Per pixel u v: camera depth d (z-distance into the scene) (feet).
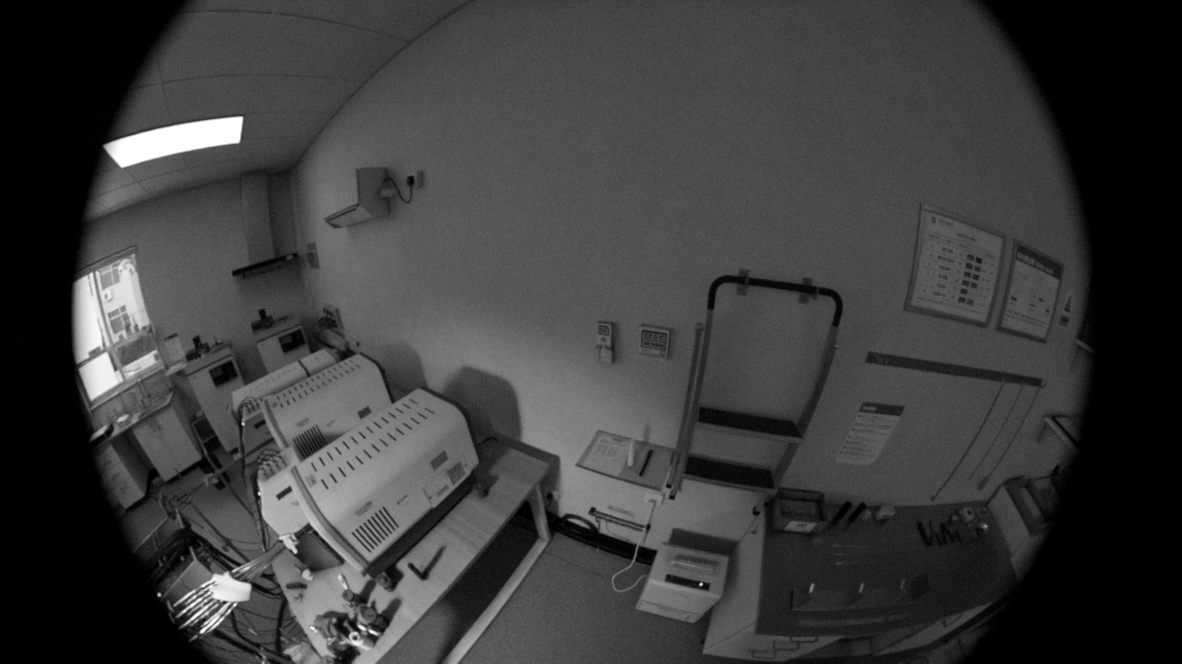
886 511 2.055
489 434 5.317
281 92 2.731
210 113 1.676
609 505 4.530
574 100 2.632
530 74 2.696
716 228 2.523
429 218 4.137
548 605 3.628
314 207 6.672
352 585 1.808
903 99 1.157
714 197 2.432
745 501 3.316
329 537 1.496
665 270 2.880
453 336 4.758
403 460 2.423
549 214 3.230
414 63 3.291
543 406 4.315
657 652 2.663
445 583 2.212
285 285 8.366
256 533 2.979
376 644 1.254
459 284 4.267
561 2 2.178
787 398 2.681
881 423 2.166
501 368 4.447
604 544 4.861
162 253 2.828
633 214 2.829
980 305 1.223
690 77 2.086
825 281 2.182
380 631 1.395
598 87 2.479
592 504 4.726
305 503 1.528
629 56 2.221
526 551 4.738
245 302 6.665
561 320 3.638
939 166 1.184
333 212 4.540
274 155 5.319
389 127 3.975
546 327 3.778
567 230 3.202
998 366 1.120
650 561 4.310
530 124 2.934
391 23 2.442
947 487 1.654
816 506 2.642
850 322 2.153
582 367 3.738
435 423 2.929
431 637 2.646
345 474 1.996
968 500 1.376
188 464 3.008
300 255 8.358
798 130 1.850
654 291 3.004
